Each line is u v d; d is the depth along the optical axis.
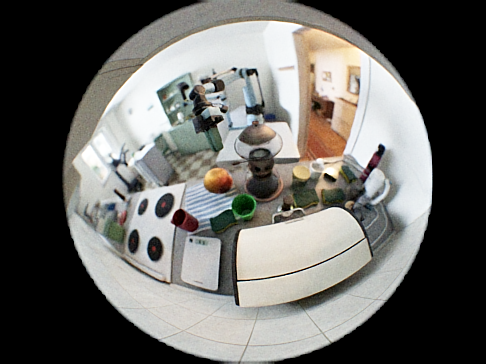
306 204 0.416
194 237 0.410
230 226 0.443
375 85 0.150
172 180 2.146
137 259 0.331
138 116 1.801
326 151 1.902
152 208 0.568
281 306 0.156
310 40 0.820
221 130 2.063
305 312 0.095
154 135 2.275
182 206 0.546
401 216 0.152
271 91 1.982
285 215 0.424
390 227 0.207
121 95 0.940
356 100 1.292
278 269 0.184
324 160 0.581
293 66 0.815
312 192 0.444
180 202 0.567
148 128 2.182
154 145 1.642
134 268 0.256
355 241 0.165
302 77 0.859
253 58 1.367
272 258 0.207
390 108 0.135
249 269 0.195
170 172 2.131
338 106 1.798
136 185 2.086
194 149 2.554
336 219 0.242
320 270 0.154
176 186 0.653
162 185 2.116
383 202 0.304
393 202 0.227
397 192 0.201
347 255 0.151
